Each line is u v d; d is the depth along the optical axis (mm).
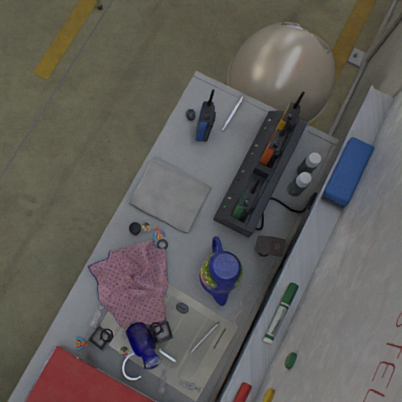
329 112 2220
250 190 1143
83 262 2063
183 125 1333
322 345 736
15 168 2153
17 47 2284
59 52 2278
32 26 2308
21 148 2174
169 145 1320
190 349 1203
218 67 2267
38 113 2211
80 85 2243
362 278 716
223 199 1260
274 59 1460
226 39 2299
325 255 977
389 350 530
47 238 2085
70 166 2157
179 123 1335
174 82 2249
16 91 2234
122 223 1272
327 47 1498
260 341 972
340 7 2340
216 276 1122
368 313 633
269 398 839
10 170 2151
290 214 1280
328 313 783
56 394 1107
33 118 2206
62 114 2211
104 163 2161
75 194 2129
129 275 1227
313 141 1325
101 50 2283
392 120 1004
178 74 2258
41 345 1203
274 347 970
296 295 993
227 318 1220
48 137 2186
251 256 1255
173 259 1252
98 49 2284
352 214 938
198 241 1263
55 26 2309
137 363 1195
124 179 2145
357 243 820
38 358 1197
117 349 1202
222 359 1199
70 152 2171
